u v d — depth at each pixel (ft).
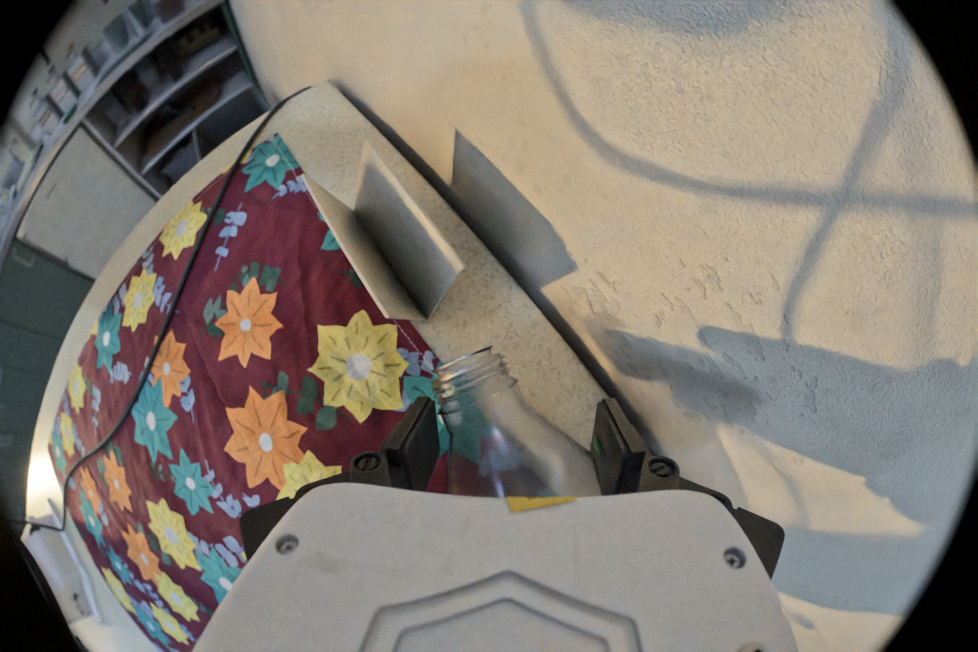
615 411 0.342
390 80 0.519
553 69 0.264
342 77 0.676
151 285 0.457
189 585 0.296
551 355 0.610
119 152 1.358
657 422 0.571
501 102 0.363
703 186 0.228
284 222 0.564
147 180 2.081
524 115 0.352
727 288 0.270
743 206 0.201
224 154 0.571
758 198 0.182
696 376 0.395
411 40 0.377
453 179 0.628
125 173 1.608
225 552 0.370
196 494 0.389
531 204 0.481
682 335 0.378
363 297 0.564
